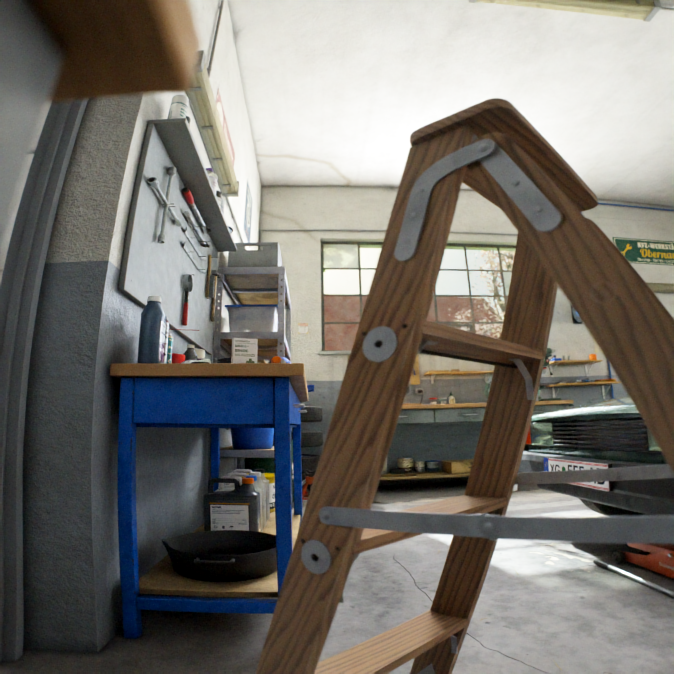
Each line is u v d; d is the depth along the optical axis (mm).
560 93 3539
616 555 1649
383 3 2663
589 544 1955
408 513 477
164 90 173
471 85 3512
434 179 563
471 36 2949
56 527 1073
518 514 2792
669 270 5307
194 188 1964
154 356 1286
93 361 1184
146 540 1462
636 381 364
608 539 339
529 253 831
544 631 1113
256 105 3777
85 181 1312
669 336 354
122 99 1396
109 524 1189
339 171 4981
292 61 3231
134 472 1230
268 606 1141
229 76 2898
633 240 5371
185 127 1513
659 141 4124
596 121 3895
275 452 1240
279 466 1232
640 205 5514
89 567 1054
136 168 1419
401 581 1635
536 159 629
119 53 149
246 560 1283
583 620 1157
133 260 1390
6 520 1015
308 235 5146
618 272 396
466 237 5237
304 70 3343
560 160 629
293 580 569
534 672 907
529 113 3855
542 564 1725
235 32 2854
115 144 1349
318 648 525
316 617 529
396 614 1311
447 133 570
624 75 3244
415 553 2029
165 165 1650
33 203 1212
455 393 4803
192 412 1259
